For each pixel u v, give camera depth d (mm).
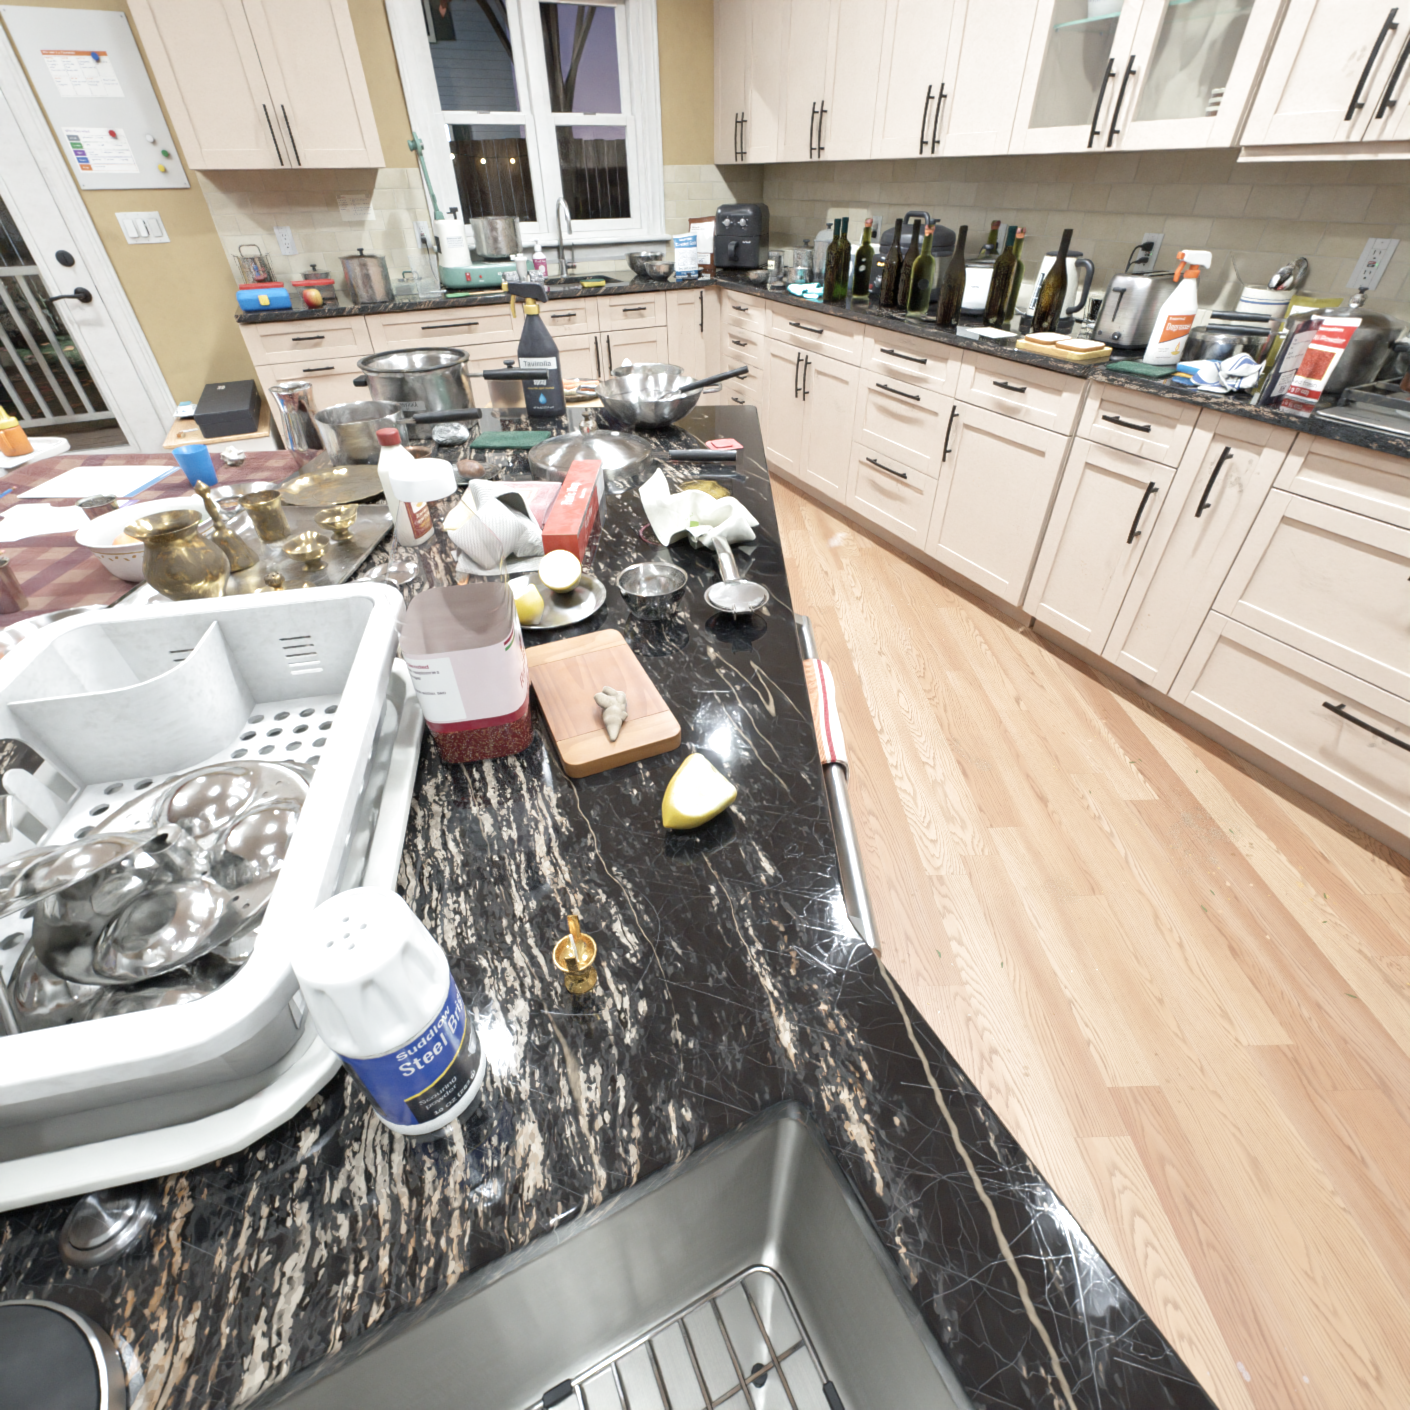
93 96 2781
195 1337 336
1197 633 1901
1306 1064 1301
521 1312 419
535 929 515
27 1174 366
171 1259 360
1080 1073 1293
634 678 738
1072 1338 331
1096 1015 1381
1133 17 1871
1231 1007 1390
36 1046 326
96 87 2772
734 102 3583
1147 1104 1249
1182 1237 1093
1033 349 2106
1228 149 2012
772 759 660
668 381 1589
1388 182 1746
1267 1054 1316
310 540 1002
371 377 1418
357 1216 374
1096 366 1936
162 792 544
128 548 1232
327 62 2802
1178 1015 1378
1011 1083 1280
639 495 1205
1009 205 2694
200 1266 357
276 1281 352
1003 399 2256
